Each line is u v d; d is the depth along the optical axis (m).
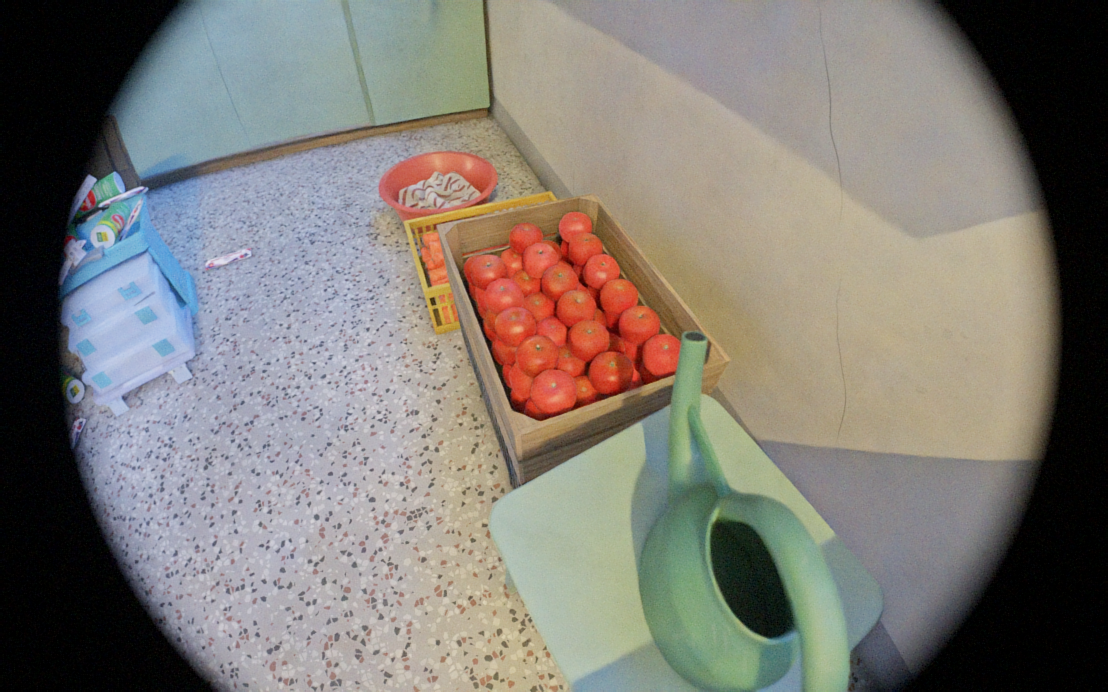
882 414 0.549
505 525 0.415
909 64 0.391
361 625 0.699
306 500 0.838
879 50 0.416
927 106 0.390
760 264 0.698
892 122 0.433
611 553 0.401
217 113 1.480
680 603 0.288
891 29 0.394
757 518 0.250
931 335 0.459
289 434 0.931
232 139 1.571
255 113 1.555
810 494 0.721
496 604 0.736
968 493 0.447
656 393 0.626
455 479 0.884
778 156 0.600
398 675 0.653
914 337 0.481
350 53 1.549
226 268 1.279
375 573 0.758
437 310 1.181
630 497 0.437
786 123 0.569
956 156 0.380
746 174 0.669
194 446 0.895
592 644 0.351
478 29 1.659
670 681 0.332
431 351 1.096
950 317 0.433
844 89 0.473
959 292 0.416
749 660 0.253
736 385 0.847
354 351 1.088
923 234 0.439
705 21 0.642
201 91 1.399
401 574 0.760
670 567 0.305
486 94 1.869
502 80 1.710
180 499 0.814
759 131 0.618
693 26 0.670
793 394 0.705
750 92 0.609
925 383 0.480
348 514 0.826
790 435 0.736
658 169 0.892
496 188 1.594
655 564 0.334
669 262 0.952
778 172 0.609
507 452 0.771
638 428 0.488
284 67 1.486
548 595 0.376
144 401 0.959
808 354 0.652
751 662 0.253
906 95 0.407
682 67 0.728
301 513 0.820
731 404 0.880
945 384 0.455
